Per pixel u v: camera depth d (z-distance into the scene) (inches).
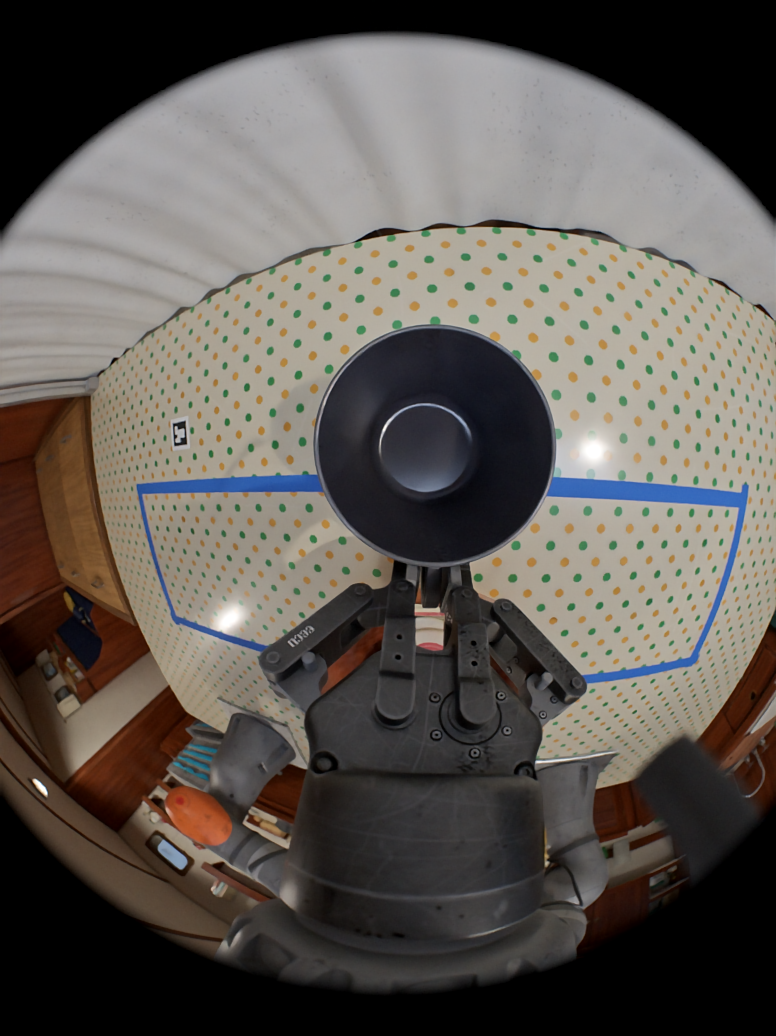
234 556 20.20
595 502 13.43
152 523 22.37
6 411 13.14
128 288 9.86
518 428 6.23
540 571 15.14
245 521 19.02
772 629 13.94
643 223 5.84
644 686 15.13
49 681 54.86
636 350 10.58
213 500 19.35
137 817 33.86
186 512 20.52
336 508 5.54
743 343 7.09
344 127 3.88
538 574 15.21
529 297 11.44
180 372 17.36
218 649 24.57
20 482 32.40
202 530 20.48
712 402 9.60
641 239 7.18
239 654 23.71
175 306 15.44
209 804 14.77
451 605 5.23
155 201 4.39
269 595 20.30
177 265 10.21
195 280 13.01
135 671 82.13
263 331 15.13
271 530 18.63
